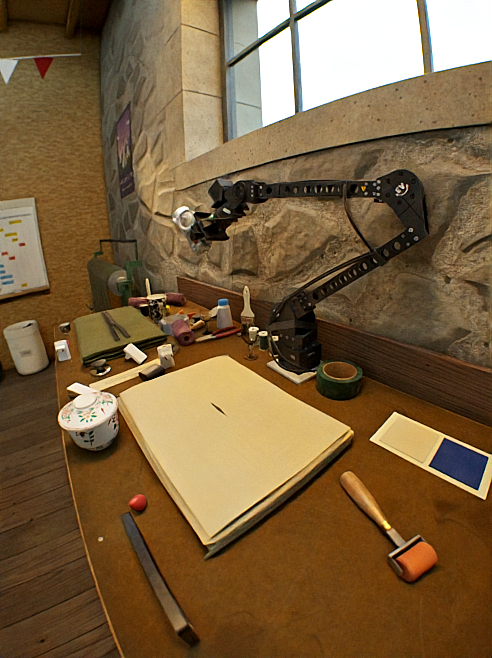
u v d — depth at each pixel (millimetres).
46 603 636
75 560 831
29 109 1984
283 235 819
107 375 718
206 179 1071
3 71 1349
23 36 1681
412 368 563
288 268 836
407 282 555
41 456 1377
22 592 647
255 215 896
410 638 166
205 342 922
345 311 706
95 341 871
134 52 1451
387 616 193
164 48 1119
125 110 1753
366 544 280
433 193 464
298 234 771
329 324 731
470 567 219
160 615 206
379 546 275
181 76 1051
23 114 1963
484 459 368
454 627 163
